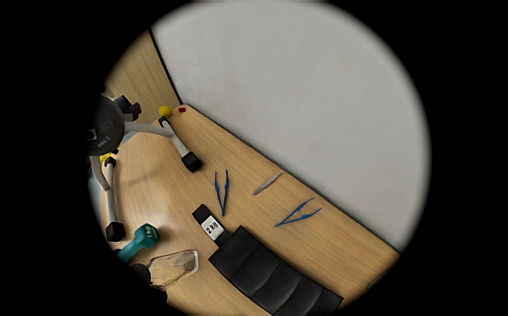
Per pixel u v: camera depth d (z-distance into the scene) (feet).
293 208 0.824
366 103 0.317
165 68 1.573
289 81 0.489
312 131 0.603
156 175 0.968
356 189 0.605
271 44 0.396
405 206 0.366
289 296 0.424
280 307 0.383
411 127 0.226
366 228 0.729
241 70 0.623
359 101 0.333
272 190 0.915
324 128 0.535
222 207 0.826
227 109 1.084
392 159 0.343
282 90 0.553
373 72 0.234
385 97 0.252
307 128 0.614
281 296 0.409
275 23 0.310
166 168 1.022
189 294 0.426
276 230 0.731
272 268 0.530
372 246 0.574
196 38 0.611
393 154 0.330
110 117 0.497
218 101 1.095
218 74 0.789
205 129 1.374
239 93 0.799
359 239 0.629
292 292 0.439
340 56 0.274
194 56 0.798
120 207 0.717
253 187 0.931
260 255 0.578
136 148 1.205
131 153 1.150
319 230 0.713
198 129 1.379
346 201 0.742
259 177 0.986
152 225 0.682
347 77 0.309
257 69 0.550
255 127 0.972
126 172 0.967
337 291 0.428
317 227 0.727
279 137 0.844
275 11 0.267
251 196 0.885
